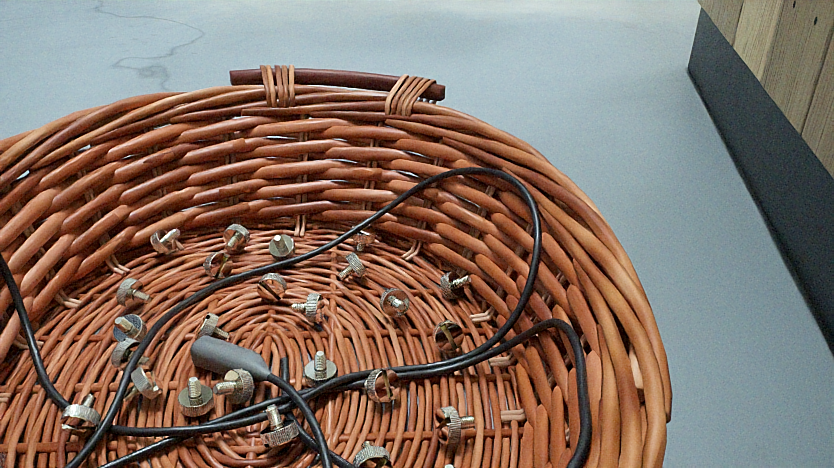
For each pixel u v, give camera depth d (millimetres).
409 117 490
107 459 333
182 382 368
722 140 699
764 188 577
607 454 234
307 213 503
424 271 470
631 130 712
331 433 344
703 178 623
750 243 529
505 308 404
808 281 475
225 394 347
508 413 357
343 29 994
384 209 479
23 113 688
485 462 333
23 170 410
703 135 708
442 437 335
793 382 398
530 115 737
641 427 240
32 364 379
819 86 414
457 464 331
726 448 354
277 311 426
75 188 436
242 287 446
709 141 696
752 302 464
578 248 352
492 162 444
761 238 536
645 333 281
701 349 420
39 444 331
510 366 389
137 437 335
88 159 447
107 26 960
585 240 349
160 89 760
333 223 511
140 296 412
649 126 724
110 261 454
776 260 510
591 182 607
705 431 364
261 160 501
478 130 462
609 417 252
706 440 358
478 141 456
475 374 384
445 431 331
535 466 295
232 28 976
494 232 432
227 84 782
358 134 501
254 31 967
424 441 345
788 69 465
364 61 872
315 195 507
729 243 528
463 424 336
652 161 650
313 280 456
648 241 526
